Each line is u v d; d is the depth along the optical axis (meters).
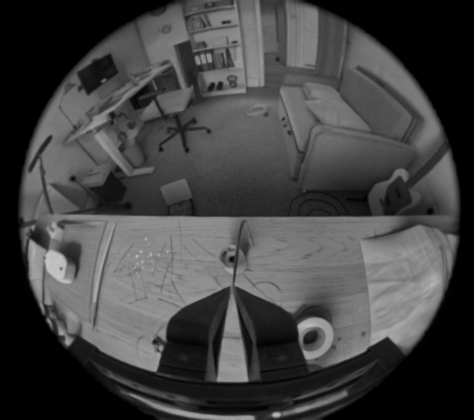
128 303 0.200
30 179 0.485
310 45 2.211
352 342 0.145
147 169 1.425
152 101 1.265
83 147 1.066
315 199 1.129
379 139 0.632
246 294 0.103
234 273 0.122
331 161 0.822
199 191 1.262
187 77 0.927
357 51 0.789
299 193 1.165
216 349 0.075
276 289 0.198
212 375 0.052
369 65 0.748
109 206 1.168
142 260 0.233
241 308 0.090
